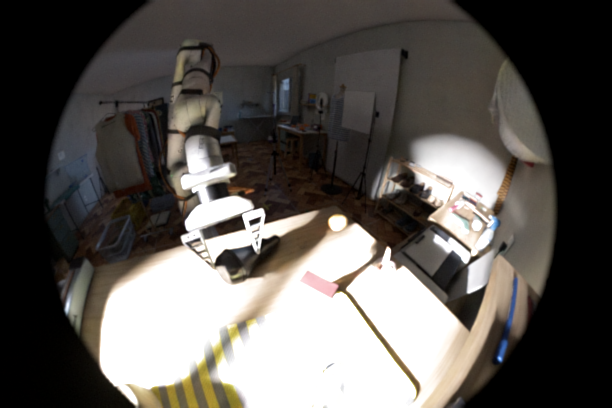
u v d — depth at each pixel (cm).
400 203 172.2
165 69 234.5
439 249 52.3
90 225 139.4
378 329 24.5
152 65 179.5
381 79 153.6
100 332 11.8
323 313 27.7
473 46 48.3
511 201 50.1
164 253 35.9
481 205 93.9
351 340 22.9
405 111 154.5
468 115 91.2
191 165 26.1
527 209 24.3
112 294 20.9
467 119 93.8
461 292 33.5
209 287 30.5
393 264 33.3
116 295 21.3
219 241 42.2
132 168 90.0
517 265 18.5
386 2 67.8
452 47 68.5
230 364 18.1
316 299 27.6
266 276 34.7
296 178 288.2
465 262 47.0
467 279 36.9
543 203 13.0
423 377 14.2
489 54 38.8
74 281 13.2
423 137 146.0
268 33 179.9
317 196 240.2
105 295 19.6
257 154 403.3
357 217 202.2
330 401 13.8
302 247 42.5
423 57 103.0
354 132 224.2
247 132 509.3
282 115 454.4
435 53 88.6
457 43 60.9
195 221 26.6
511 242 28.8
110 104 211.2
